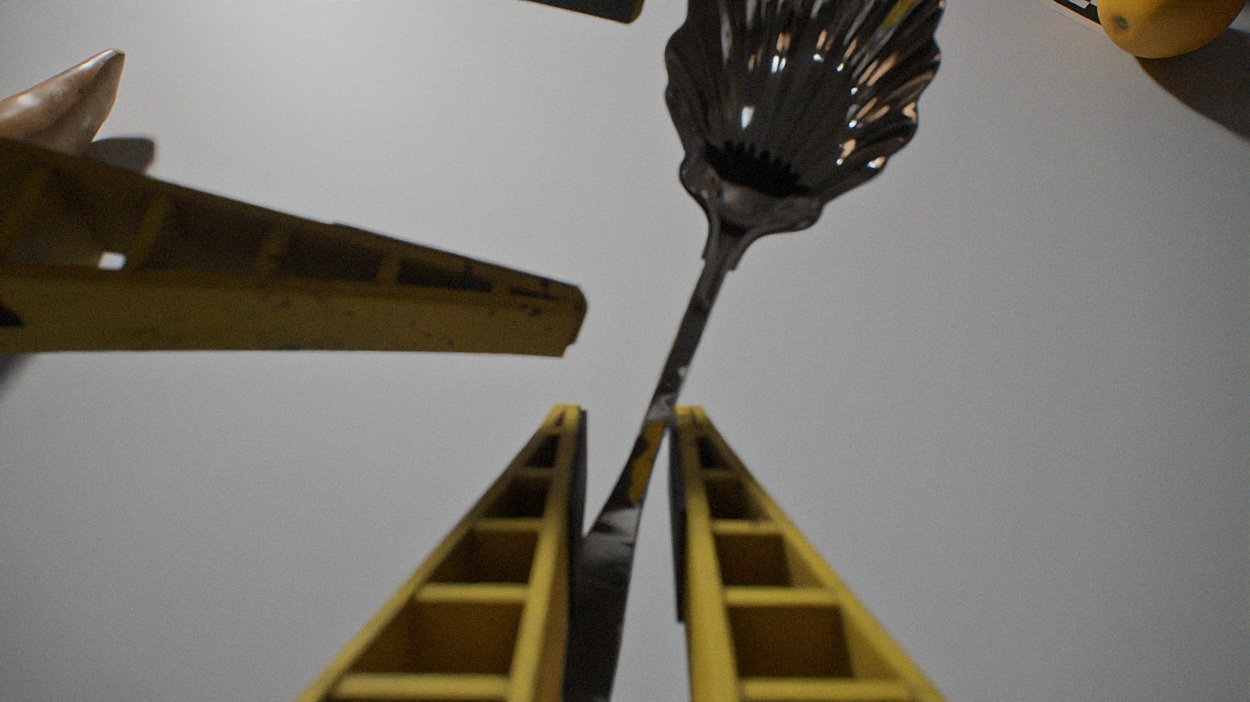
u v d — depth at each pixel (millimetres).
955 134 458
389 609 84
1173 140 449
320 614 380
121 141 490
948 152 454
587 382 415
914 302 421
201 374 429
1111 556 370
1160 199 436
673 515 119
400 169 471
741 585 102
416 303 115
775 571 101
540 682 76
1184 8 421
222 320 115
